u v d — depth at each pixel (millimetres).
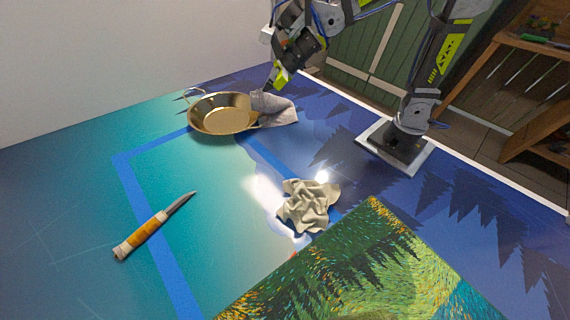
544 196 1369
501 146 1710
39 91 494
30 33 431
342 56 2052
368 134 610
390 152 549
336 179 500
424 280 354
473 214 453
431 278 357
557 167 1572
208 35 694
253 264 360
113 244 370
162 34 600
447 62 377
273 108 614
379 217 433
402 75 1709
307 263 364
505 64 1623
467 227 431
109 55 546
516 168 1539
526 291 352
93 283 327
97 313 302
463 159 578
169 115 638
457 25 332
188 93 730
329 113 692
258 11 766
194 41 675
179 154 528
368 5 348
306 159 540
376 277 354
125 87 618
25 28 422
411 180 511
